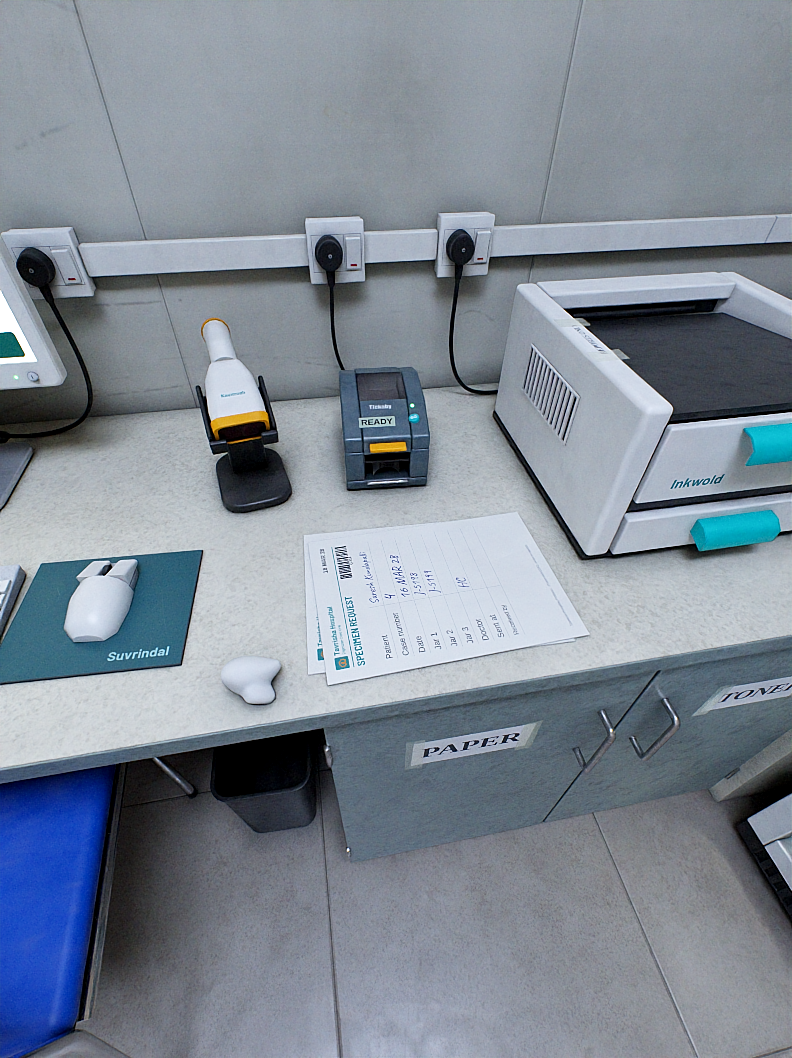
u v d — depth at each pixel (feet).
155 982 2.964
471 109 2.202
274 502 2.293
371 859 3.418
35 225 2.213
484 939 3.116
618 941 3.113
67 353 2.612
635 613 1.898
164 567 2.034
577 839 3.512
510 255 2.608
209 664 1.731
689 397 1.706
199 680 1.687
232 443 2.131
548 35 2.076
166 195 2.222
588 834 3.534
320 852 3.445
